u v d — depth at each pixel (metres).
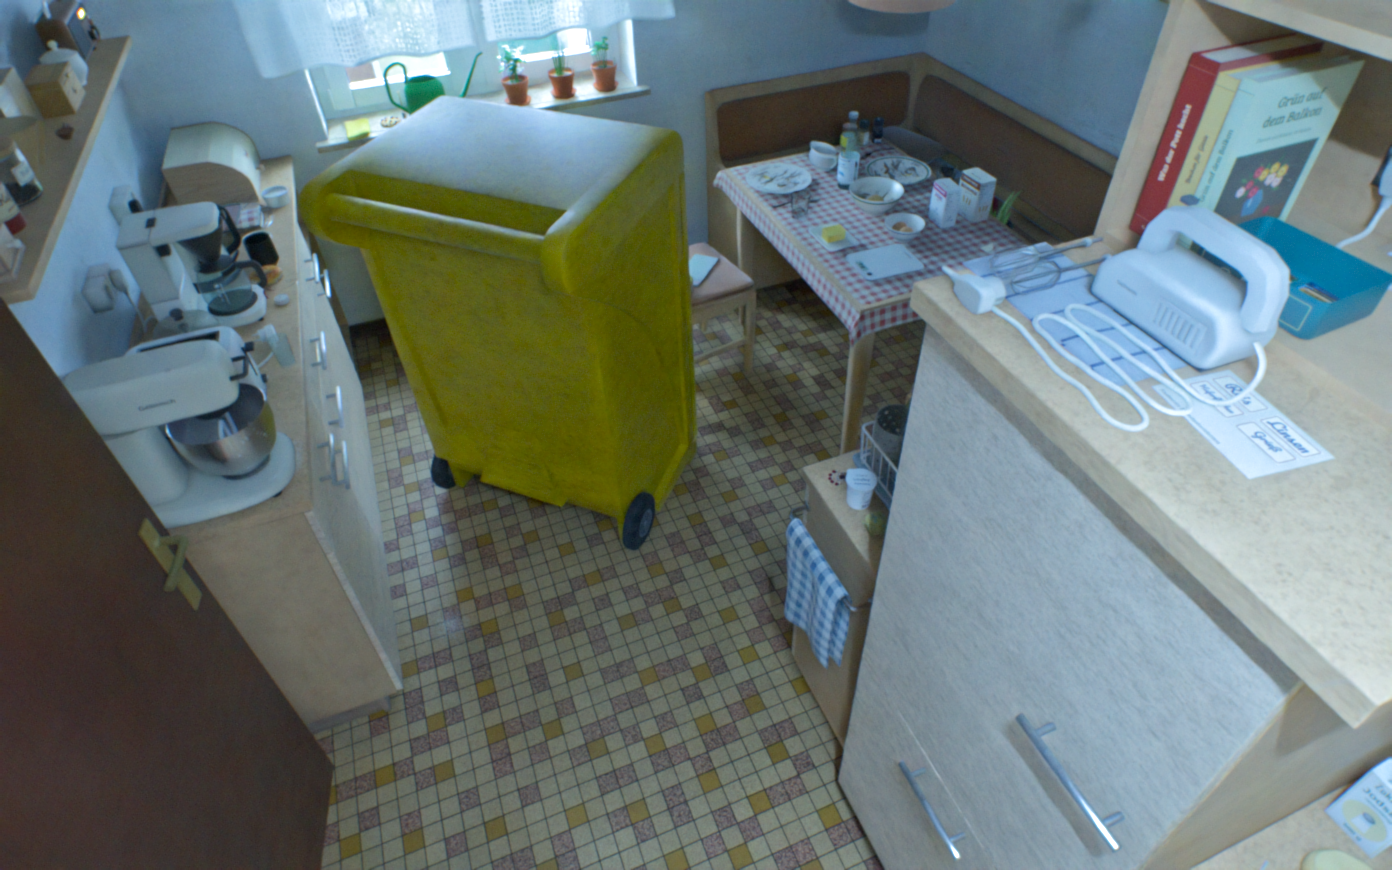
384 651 2.235
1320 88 0.973
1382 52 0.779
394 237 2.273
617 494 2.621
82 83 2.119
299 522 1.852
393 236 2.272
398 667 2.376
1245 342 0.902
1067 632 1.038
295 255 2.623
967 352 1.026
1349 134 1.130
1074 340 0.989
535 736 2.346
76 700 1.267
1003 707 1.236
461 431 2.756
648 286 2.385
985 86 3.637
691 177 3.965
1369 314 0.977
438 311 2.408
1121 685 0.968
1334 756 1.086
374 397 3.485
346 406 2.813
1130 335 0.984
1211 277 0.941
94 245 2.231
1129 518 0.881
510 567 2.795
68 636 1.272
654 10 3.267
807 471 1.907
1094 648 0.996
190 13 2.821
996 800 1.337
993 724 1.279
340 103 3.362
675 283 2.563
